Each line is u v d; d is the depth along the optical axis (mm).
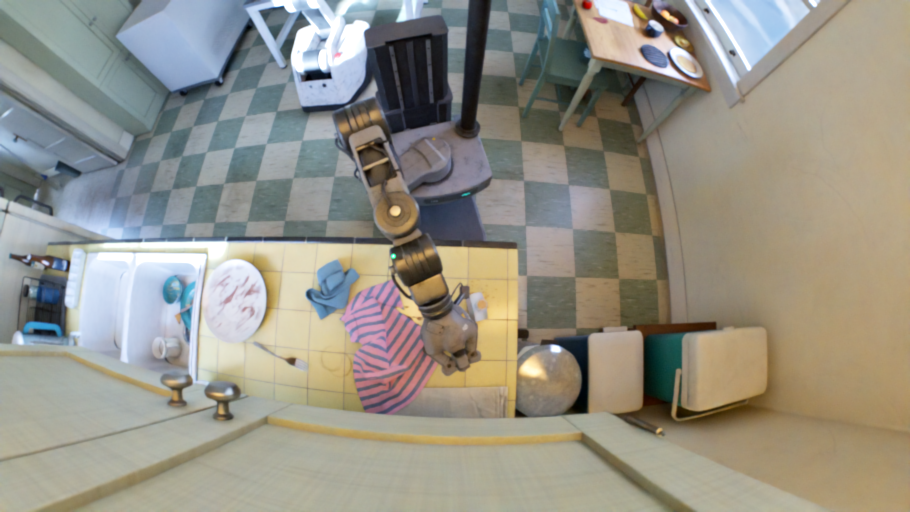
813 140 678
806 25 526
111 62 1270
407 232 461
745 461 548
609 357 1141
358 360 748
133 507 74
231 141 1914
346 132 495
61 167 1611
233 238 828
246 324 773
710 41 1094
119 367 261
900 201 348
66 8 689
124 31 1113
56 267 716
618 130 1973
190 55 1585
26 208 670
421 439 243
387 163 501
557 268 1769
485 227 1806
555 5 1146
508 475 183
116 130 1723
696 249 1517
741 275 1163
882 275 431
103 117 1535
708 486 114
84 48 978
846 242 582
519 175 1876
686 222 1605
